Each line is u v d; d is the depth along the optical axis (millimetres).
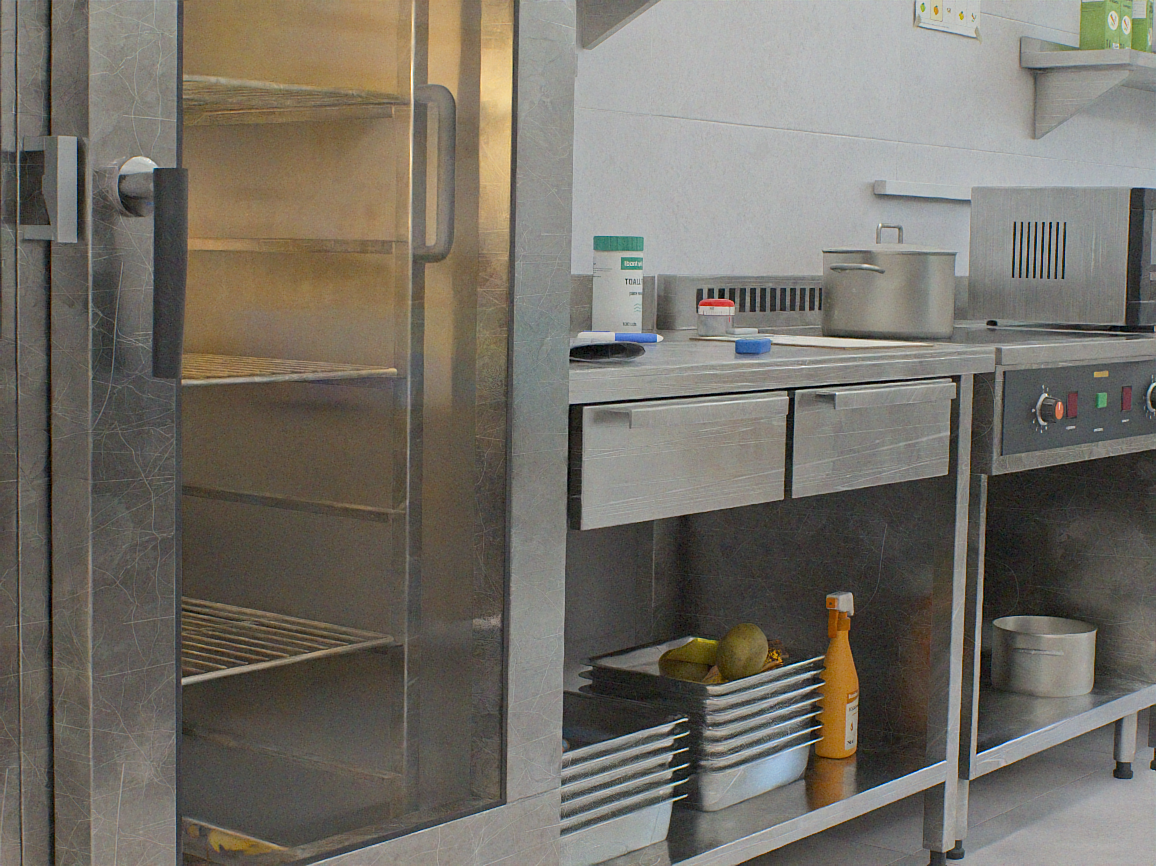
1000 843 3524
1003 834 3579
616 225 3662
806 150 4135
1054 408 3393
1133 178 5404
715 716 2944
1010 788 3891
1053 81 4878
